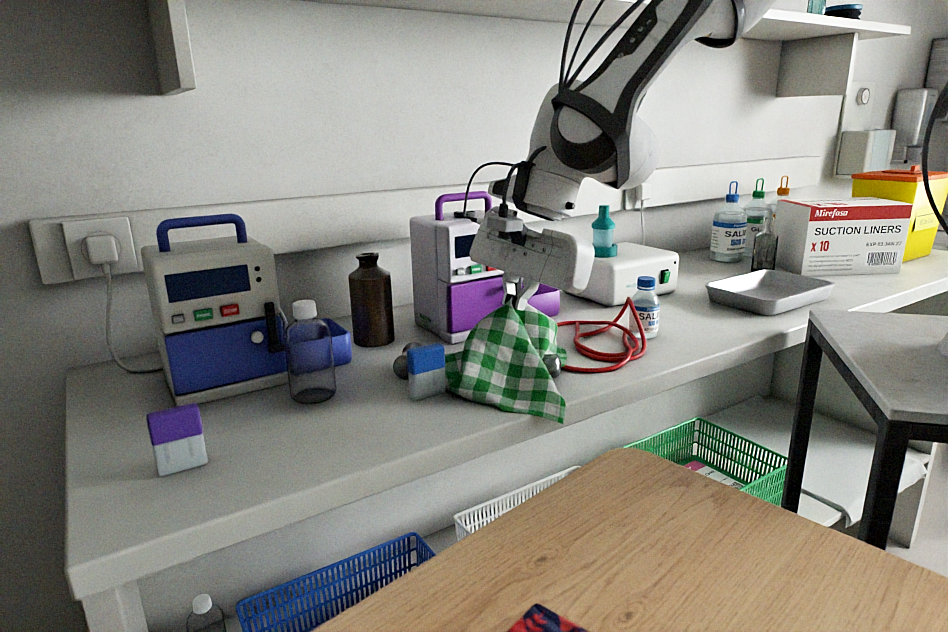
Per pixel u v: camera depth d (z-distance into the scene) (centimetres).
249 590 123.0
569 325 111.1
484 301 103.9
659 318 114.0
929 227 153.1
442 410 79.4
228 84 99.0
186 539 57.0
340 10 105.7
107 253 88.3
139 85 92.5
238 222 85.4
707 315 115.1
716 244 156.6
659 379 89.9
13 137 85.9
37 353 93.7
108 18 88.5
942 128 237.2
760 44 167.4
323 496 63.9
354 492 65.8
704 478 71.2
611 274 118.3
